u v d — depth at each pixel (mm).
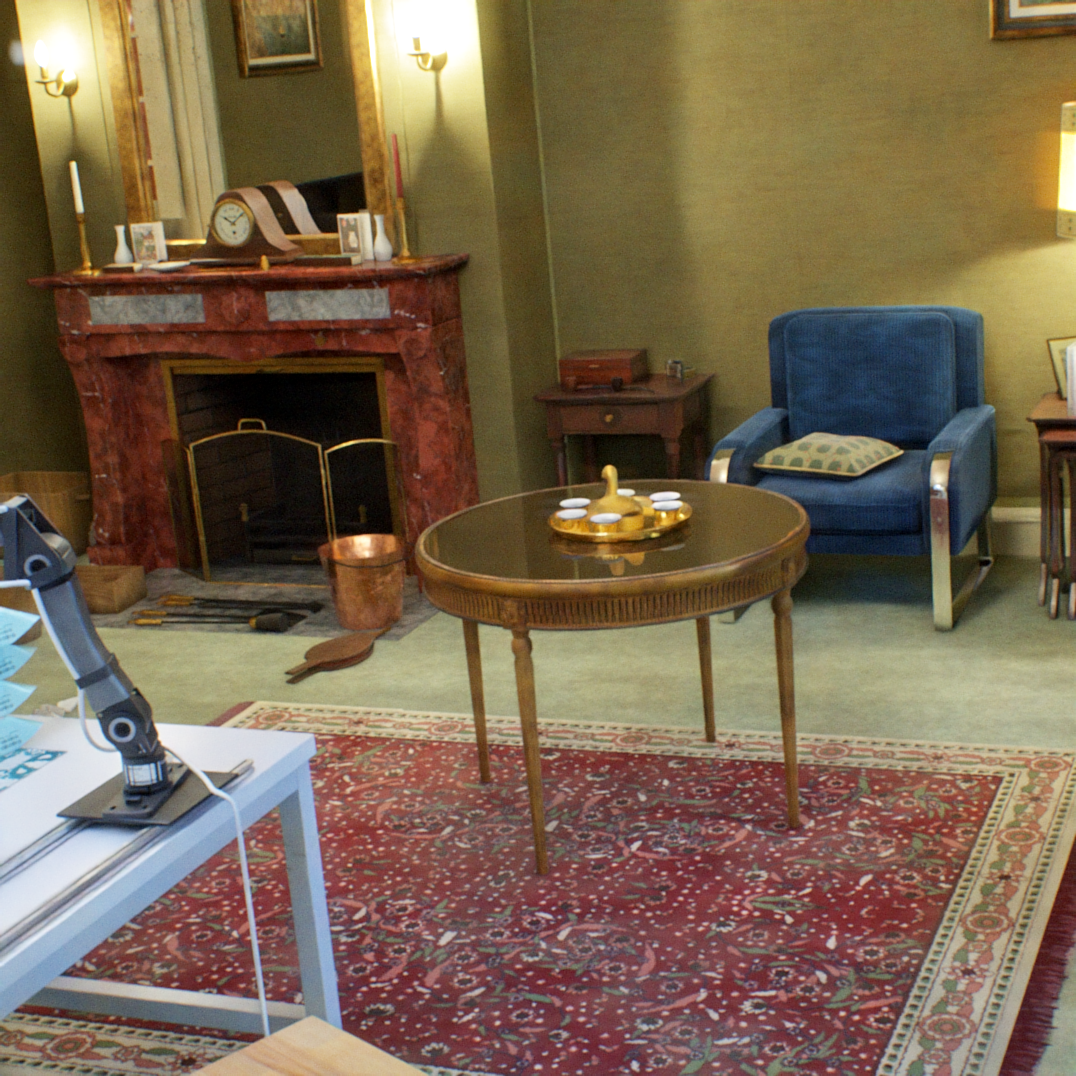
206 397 6878
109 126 6610
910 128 6074
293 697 5476
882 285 6239
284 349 6377
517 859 4273
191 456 6583
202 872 4335
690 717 5076
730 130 6275
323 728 5186
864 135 6129
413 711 5263
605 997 3638
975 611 5762
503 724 5111
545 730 5044
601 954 3807
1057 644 5417
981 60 5944
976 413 5941
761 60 6178
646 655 5599
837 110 6137
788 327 6096
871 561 6361
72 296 6567
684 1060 3397
